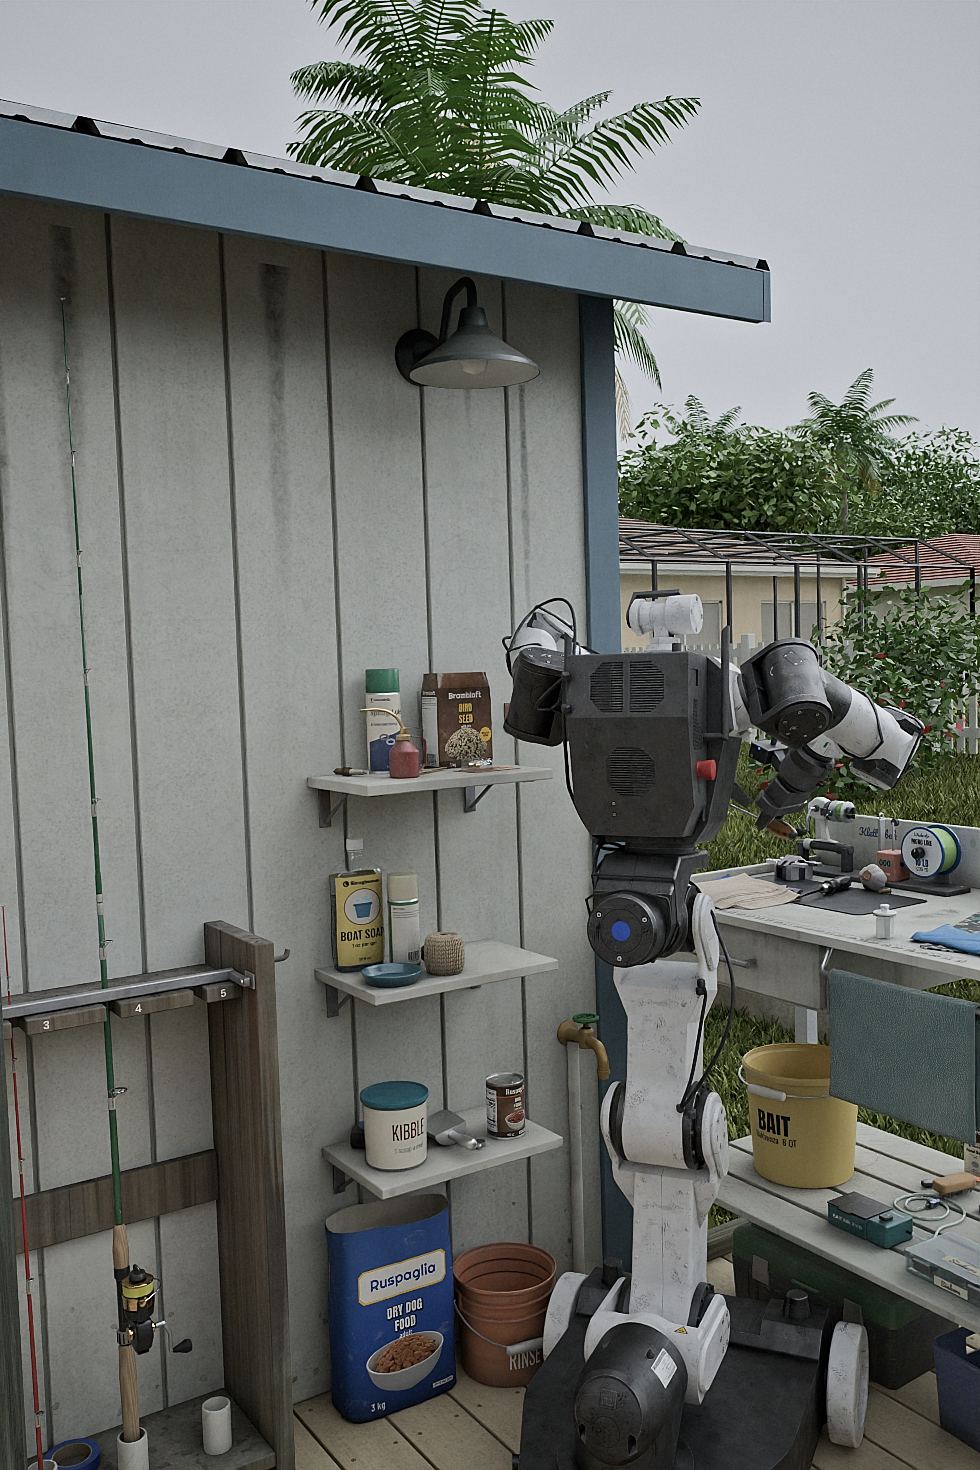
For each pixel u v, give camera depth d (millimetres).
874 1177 2689
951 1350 2314
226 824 2297
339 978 2322
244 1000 2133
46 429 2096
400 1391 2381
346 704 2422
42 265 2082
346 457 2402
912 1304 2418
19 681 2087
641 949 1900
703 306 2489
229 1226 2261
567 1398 2122
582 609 2728
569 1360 2237
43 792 2116
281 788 2355
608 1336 1989
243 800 2324
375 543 2443
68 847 2142
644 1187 2133
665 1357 1941
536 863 2687
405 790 2215
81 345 2122
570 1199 2774
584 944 2768
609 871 2006
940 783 9367
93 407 2137
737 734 2062
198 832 2269
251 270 2282
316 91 17813
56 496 2109
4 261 2049
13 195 1782
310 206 2019
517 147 12019
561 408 2676
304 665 2371
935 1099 2086
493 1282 2624
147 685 2206
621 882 1981
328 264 2366
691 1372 1980
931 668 10547
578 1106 2736
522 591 2639
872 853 2916
